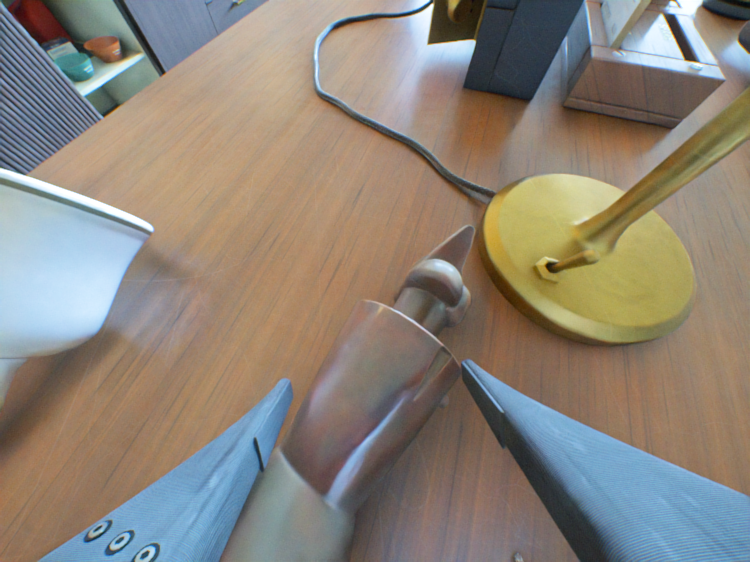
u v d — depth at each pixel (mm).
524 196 183
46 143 1019
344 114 263
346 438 88
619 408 139
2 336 109
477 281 175
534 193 185
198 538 54
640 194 130
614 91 245
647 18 272
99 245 130
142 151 237
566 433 66
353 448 87
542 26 226
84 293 130
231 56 321
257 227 196
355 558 112
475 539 115
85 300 131
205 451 75
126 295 170
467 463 128
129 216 137
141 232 147
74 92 1050
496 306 166
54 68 977
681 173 114
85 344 154
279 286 173
